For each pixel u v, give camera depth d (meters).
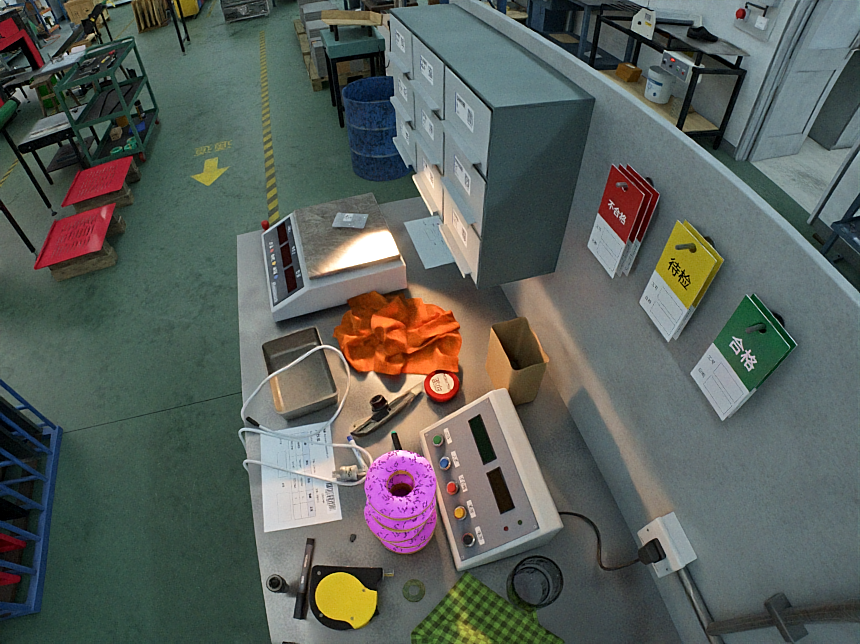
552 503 0.689
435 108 0.782
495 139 0.608
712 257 0.434
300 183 3.108
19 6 6.811
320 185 3.080
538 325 0.998
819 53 2.625
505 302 1.138
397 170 3.050
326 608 0.668
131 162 3.165
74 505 1.648
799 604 0.392
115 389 2.039
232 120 3.866
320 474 0.862
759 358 0.396
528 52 0.721
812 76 2.803
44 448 1.712
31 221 3.057
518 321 0.922
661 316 0.541
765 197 2.989
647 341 0.625
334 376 0.950
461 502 0.762
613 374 0.736
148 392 2.029
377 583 0.702
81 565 1.485
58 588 1.417
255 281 1.210
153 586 1.461
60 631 1.317
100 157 3.363
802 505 0.383
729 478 0.497
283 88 4.288
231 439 1.875
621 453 0.757
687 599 0.608
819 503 0.361
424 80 0.826
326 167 3.231
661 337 0.591
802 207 2.926
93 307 2.404
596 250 0.631
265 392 0.985
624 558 0.735
